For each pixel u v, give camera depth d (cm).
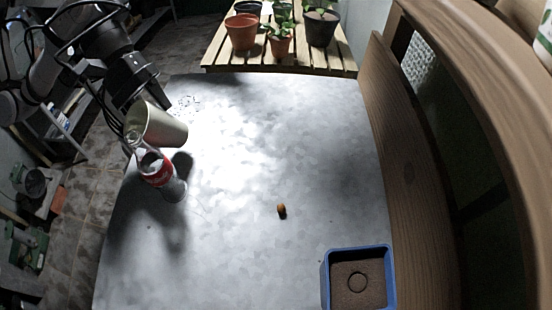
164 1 352.8
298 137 46.9
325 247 34.5
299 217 37.5
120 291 28.8
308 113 50.7
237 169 42.7
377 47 42.8
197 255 33.7
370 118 48.6
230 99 53.4
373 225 36.2
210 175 42.0
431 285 20.9
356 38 243.1
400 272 29.3
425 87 195.9
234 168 42.9
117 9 27.6
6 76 21.4
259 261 33.4
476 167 141.5
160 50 231.9
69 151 151.8
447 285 17.9
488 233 109.2
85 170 141.4
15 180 83.0
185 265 32.6
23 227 106.4
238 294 30.4
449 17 5.4
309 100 53.1
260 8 81.5
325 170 42.5
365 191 39.9
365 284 24.3
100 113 176.2
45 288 85.4
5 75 21.1
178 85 57.2
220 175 42.0
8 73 20.4
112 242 33.7
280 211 36.8
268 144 45.9
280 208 36.7
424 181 26.9
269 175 42.0
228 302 29.6
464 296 15.0
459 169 141.0
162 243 34.5
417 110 29.9
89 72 27.0
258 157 44.2
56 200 117.0
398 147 35.3
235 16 76.4
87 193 130.6
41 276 89.6
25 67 97.2
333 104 52.5
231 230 36.2
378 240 34.7
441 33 6.1
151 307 28.1
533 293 6.7
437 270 20.6
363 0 343.8
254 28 72.8
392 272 23.6
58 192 119.8
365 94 51.7
